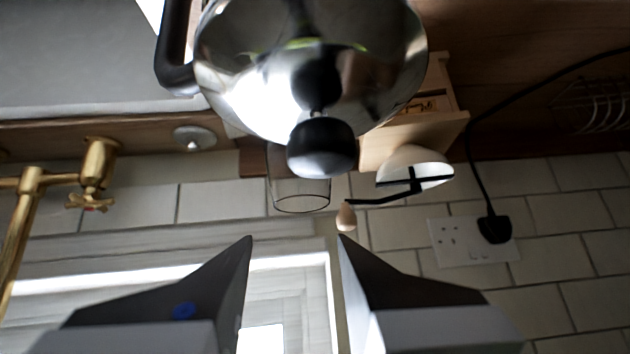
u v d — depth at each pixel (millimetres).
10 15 438
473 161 542
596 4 311
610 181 537
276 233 458
